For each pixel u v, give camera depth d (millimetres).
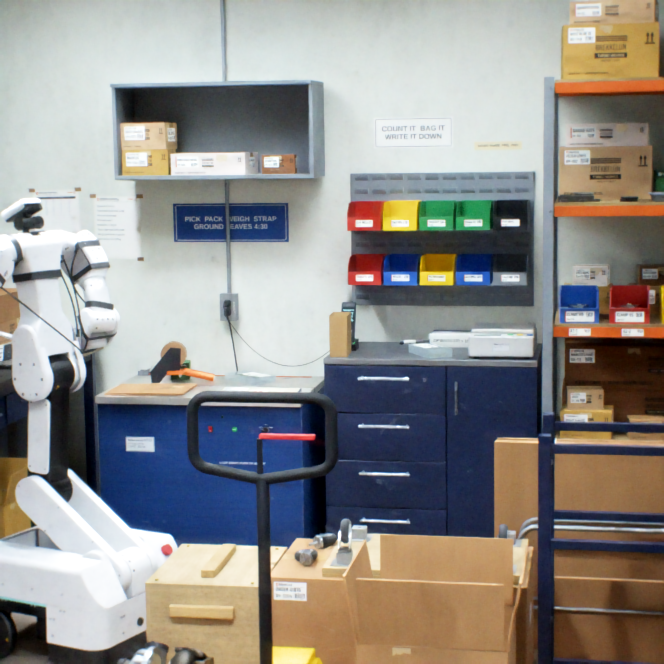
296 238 6463
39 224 5178
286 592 4485
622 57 5692
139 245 6595
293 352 6534
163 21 6442
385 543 4291
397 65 6285
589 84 5612
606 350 6025
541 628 4140
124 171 6311
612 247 6225
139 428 6065
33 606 5026
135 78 6498
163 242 6574
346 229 6418
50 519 5153
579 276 6082
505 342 5867
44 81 6574
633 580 4778
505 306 6339
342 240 6428
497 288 6316
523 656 4379
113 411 6075
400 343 6345
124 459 6094
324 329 6495
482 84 6232
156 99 6460
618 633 4835
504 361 5858
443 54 6244
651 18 5662
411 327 6424
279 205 6456
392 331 6442
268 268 6504
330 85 6348
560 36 6149
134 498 6109
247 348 6570
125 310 6649
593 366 6042
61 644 4975
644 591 4780
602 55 5701
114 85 6205
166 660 4567
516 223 6069
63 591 4946
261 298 6528
